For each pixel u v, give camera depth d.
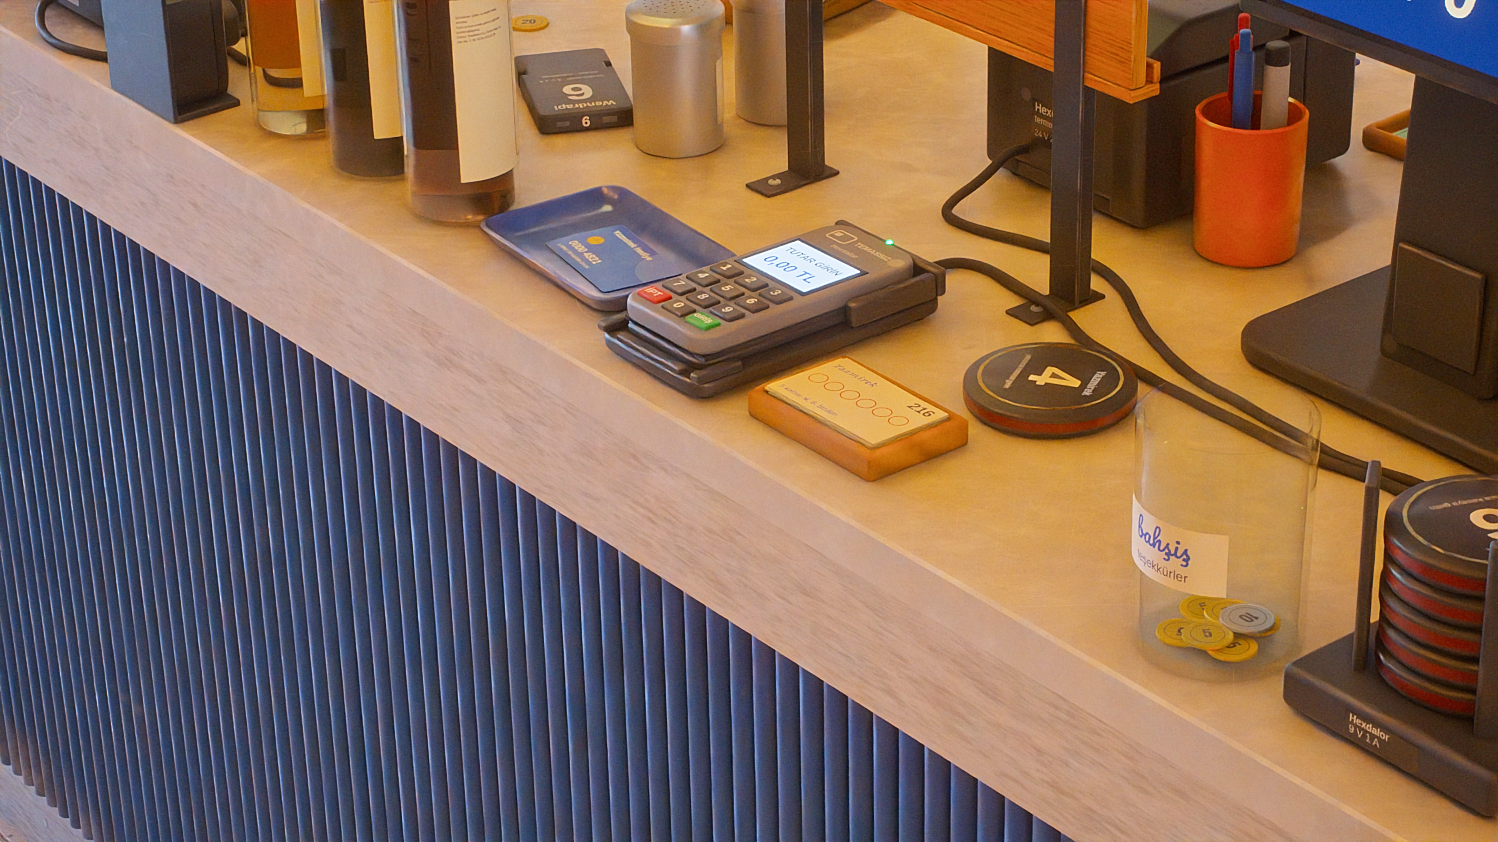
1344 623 1.676
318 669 2.464
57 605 2.841
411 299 2.092
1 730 3.042
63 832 3.047
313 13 2.220
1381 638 1.568
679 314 1.919
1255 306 2.003
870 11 2.460
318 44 2.231
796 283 1.956
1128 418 1.878
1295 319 1.945
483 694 2.267
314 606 2.439
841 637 1.821
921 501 1.798
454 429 2.099
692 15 2.184
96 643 2.798
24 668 2.951
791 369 1.941
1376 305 1.959
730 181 2.186
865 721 1.908
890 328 1.972
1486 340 1.837
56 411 2.718
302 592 2.454
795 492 1.814
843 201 2.154
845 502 1.798
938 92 2.316
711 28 2.188
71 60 2.405
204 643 2.616
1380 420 1.852
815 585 1.826
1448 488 1.573
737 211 2.143
